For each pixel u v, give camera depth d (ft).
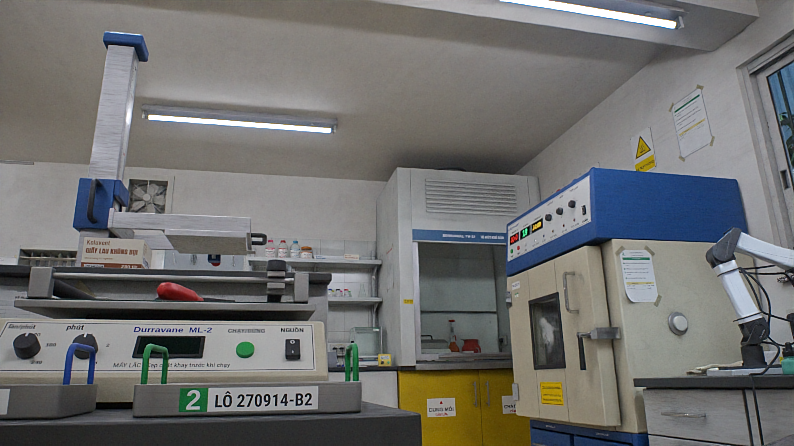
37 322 2.094
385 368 12.076
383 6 8.293
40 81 10.028
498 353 12.507
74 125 11.829
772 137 7.575
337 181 15.460
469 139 13.095
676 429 5.723
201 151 13.404
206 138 12.689
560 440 7.916
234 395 1.553
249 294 3.909
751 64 7.816
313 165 14.475
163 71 9.868
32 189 13.502
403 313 12.177
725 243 5.621
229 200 14.601
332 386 1.610
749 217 7.660
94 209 5.014
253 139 12.814
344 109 11.491
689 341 6.890
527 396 8.565
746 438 4.851
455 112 11.732
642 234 7.167
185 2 8.059
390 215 13.592
